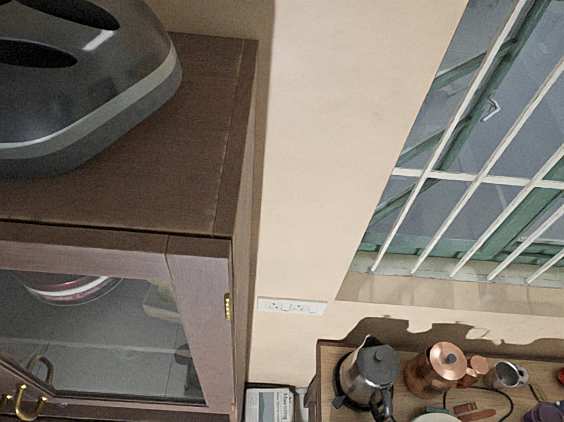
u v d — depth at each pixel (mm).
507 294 1173
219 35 511
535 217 1049
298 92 575
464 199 900
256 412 1774
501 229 1104
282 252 929
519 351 1380
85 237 327
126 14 330
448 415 1175
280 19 491
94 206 342
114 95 335
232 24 499
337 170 701
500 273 1213
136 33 335
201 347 506
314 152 669
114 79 330
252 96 445
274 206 791
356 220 816
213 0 477
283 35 508
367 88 565
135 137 391
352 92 571
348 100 582
